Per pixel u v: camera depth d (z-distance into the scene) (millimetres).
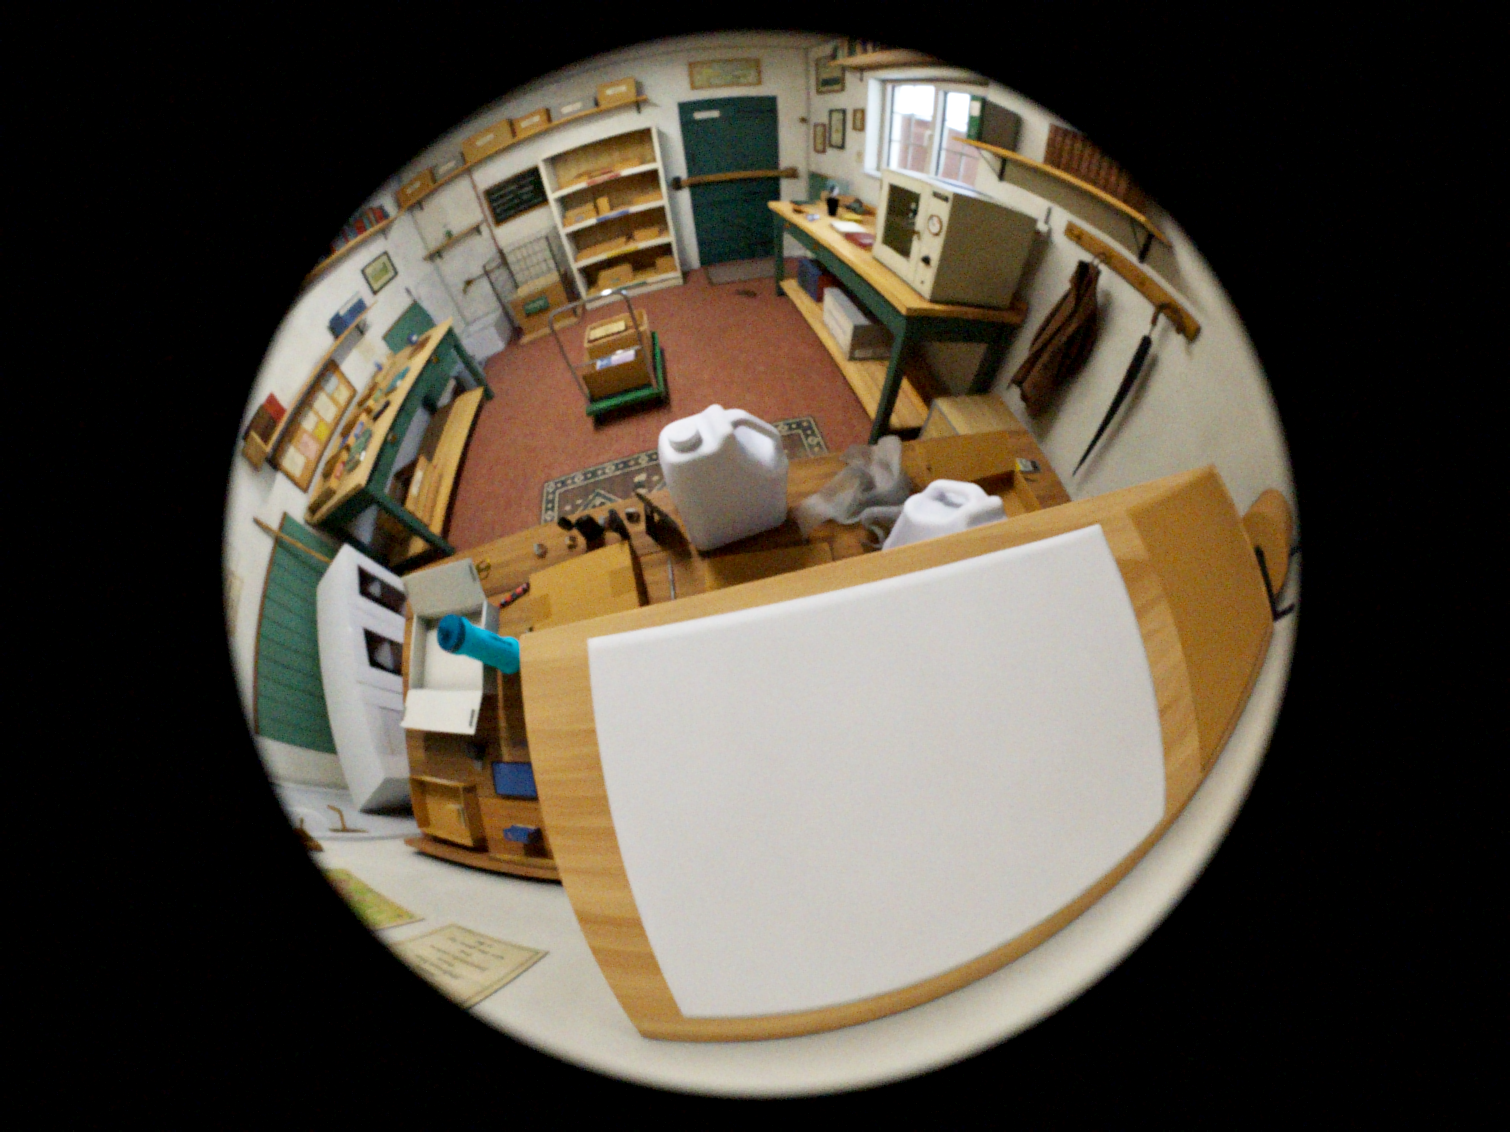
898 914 136
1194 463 567
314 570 965
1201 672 163
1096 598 205
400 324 1562
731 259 3056
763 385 2155
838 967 122
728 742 187
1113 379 815
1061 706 178
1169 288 367
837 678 199
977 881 139
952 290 1041
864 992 109
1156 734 154
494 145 881
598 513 750
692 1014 102
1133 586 206
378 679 842
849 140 1392
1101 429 917
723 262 3072
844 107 1123
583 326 2692
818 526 714
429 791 490
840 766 179
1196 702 153
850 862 155
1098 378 886
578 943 228
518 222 1880
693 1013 103
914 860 151
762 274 2897
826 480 757
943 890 140
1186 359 450
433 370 1560
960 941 119
